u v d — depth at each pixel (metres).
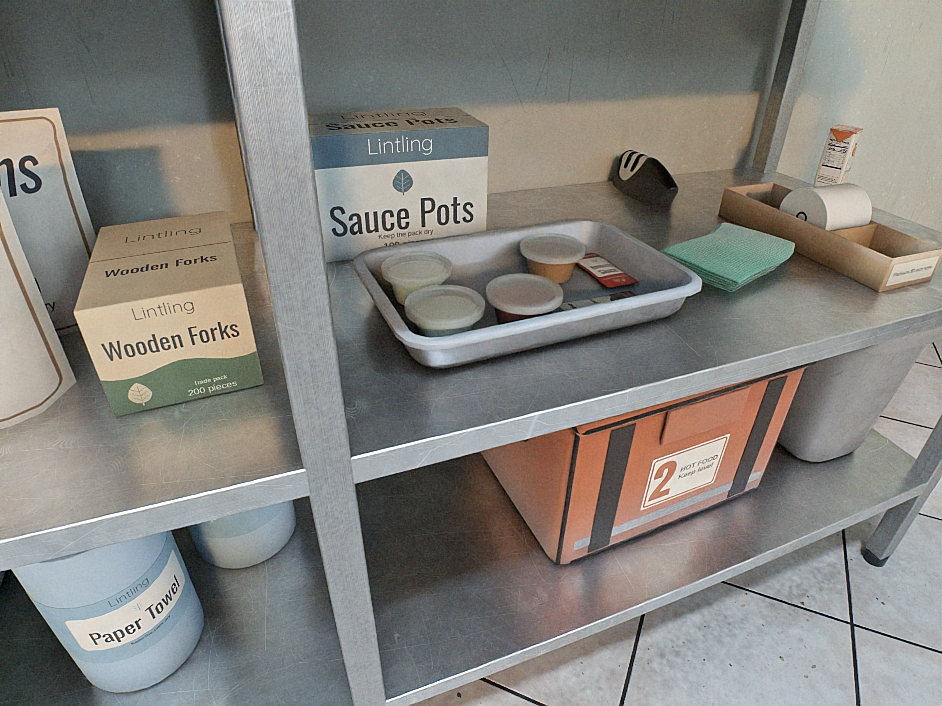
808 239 0.684
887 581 0.915
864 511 0.786
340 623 0.475
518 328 0.461
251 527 0.671
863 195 0.685
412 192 0.645
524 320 0.470
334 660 0.605
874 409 0.816
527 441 0.704
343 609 0.467
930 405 1.317
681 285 0.557
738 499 0.805
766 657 0.810
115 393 0.411
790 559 0.955
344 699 0.571
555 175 0.928
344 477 0.394
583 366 0.486
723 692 0.769
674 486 0.717
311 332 0.329
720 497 0.784
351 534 0.425
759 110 1.010
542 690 0.773
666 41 0.878
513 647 0.621
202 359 0.426
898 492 0.815
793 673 0.789
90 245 0.518
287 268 0.305
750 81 0.972
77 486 0.362
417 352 0.460
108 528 0.346
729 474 0.762
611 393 0.455
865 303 0.591
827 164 0.799
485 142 0.641
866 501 0.800
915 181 1.274
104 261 0.440
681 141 0.983
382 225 0.653
